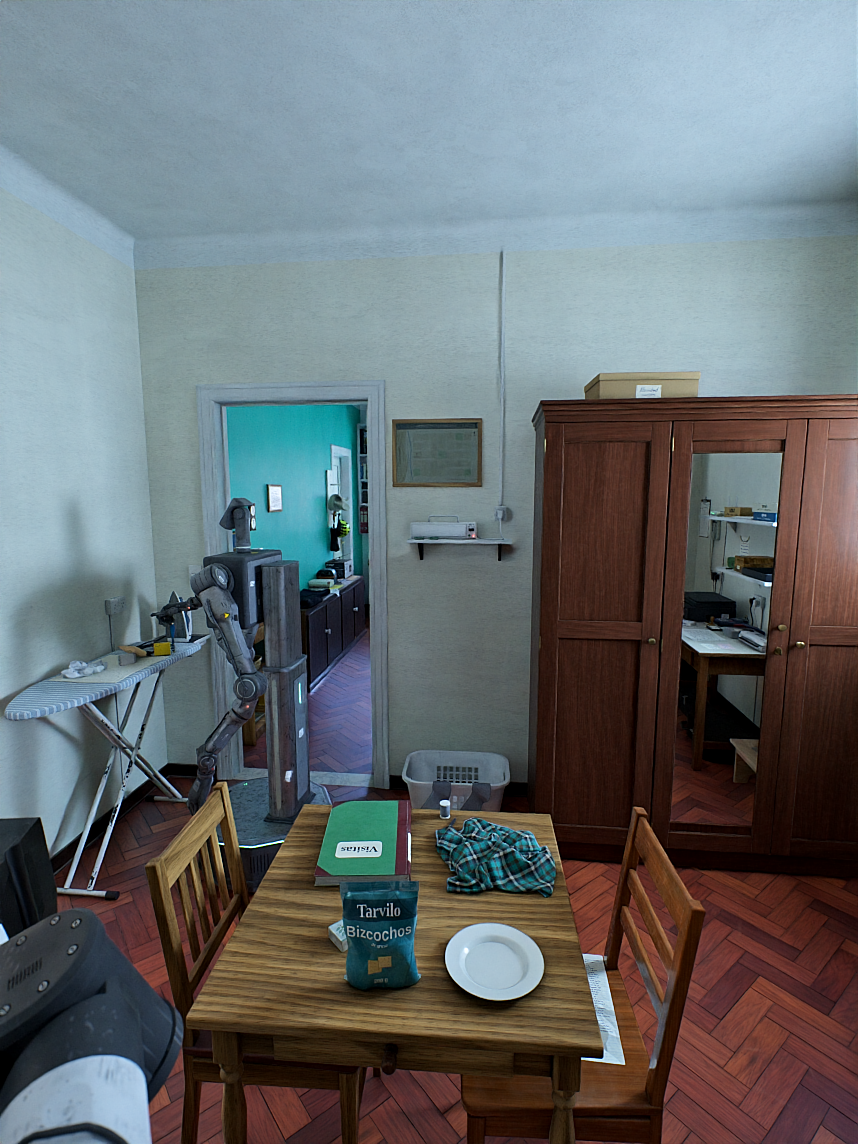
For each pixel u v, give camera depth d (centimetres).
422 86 188.8
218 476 319.3
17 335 233.7
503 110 200.6
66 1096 36.9
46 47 172.1
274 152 225.0
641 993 194.9
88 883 250.5
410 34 167.5
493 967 112.5
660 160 230.7
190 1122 130.3
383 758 329.0
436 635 316.3
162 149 222.9
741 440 229.8
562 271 283.7
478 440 297.6
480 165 234.1
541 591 246.7
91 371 276.4
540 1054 102.7
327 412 659.2
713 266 275.9
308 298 299.3
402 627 317.9
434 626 315.8
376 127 209.8
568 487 240.3
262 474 479.4
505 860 140.6
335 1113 157.2
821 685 239.8
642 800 254.3
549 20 162.6
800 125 209.0
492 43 170.8
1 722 228.8
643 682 247.1
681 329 281.2
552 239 282.2
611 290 282.4
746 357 279.7
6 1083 39.1
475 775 325.0
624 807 256.6
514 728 318.6
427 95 193.0
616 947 147.1
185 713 340.1
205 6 157.8
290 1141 150.4
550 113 202.2
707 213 271.3
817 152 225.5
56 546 256.0
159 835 285.9
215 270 302.7
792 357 277.4
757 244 272.5
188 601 276.5
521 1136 116.0
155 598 331.2
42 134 213.6
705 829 253.8
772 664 240.0
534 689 274.4
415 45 171.6
